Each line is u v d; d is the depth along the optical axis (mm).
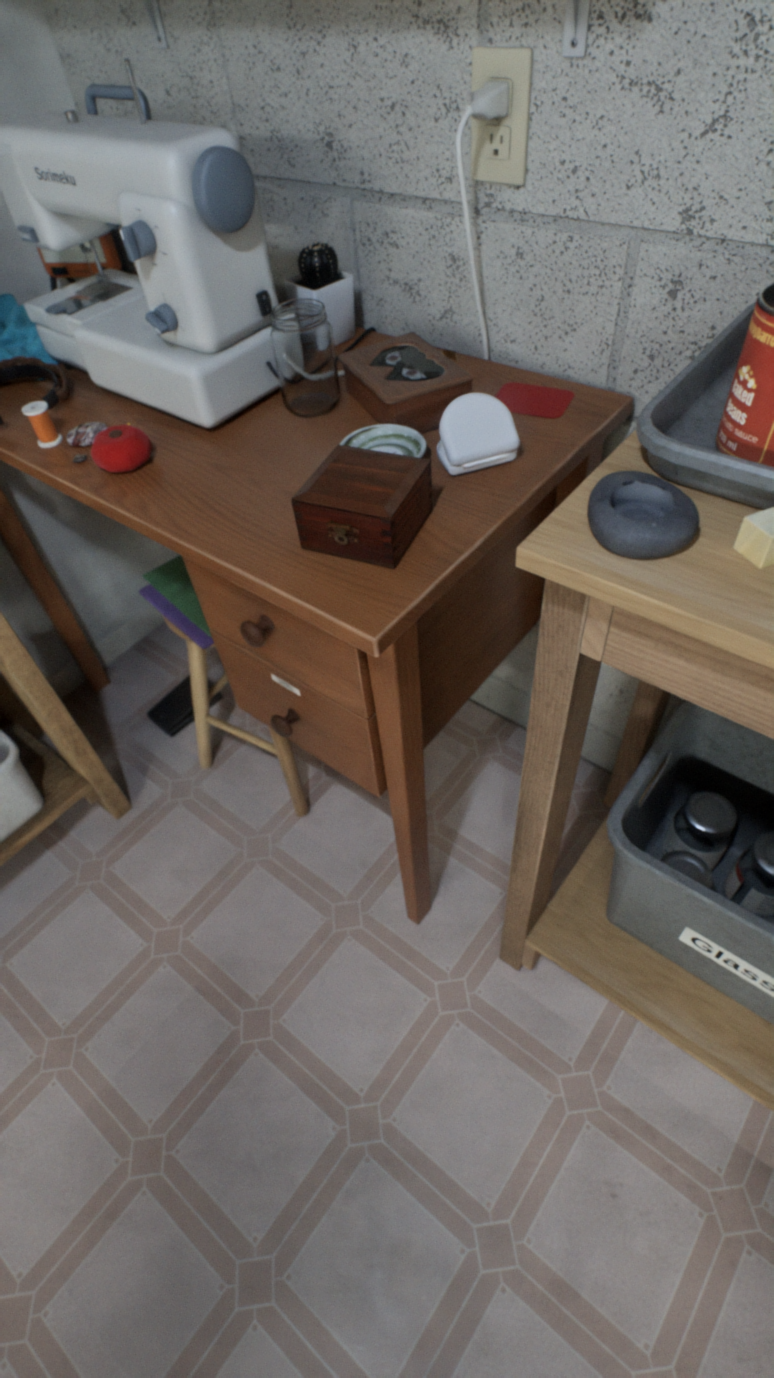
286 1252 922
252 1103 1040
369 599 635
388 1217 938
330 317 957
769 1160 946
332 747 903
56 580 1477
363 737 824
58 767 1307
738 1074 893
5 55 1034
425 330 984
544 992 1109
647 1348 836
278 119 919
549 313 856
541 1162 964
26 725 1496
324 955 1176
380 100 820
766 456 508
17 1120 1050
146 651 1693
